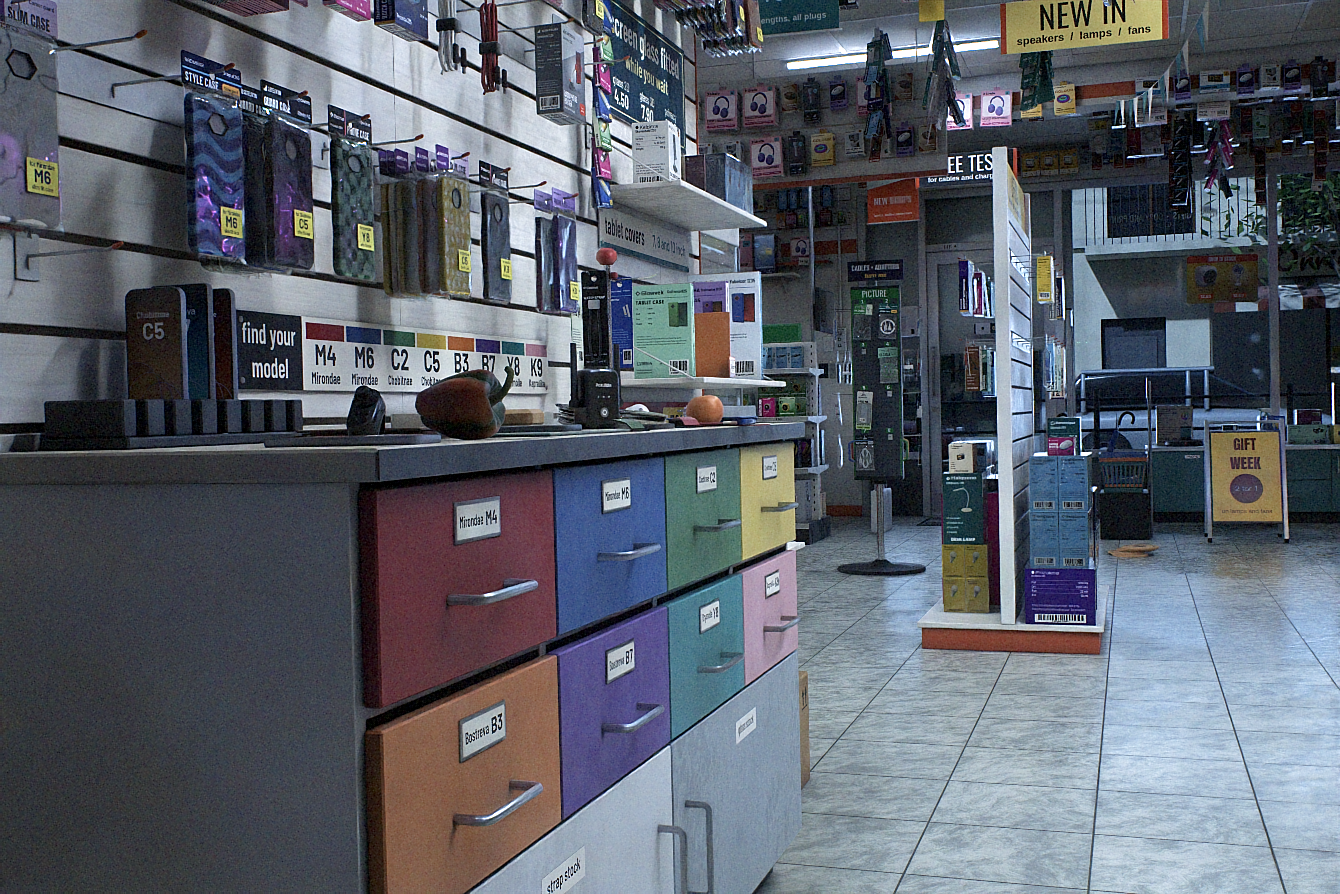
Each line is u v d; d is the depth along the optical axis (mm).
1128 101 8012
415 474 1175
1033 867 2587
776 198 11132
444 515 1259
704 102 7596
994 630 4872
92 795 1235
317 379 1844
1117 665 4556
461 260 1963
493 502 1352
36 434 1378
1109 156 10322
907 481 11054
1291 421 12513
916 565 7367
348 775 1148
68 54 1424
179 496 1196
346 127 1691
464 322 2268
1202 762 3310
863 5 6778
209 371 1471
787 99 7380
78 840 1242
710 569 2047
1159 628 5279
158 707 1209
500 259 2089
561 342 2654
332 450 1135
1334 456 9470
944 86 6519
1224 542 8408
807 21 4656
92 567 1228
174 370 1436
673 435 1838
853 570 7235
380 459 1121
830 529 9964
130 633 1217
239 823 1185
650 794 1779
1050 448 4902
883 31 7256
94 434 1340
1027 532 5524
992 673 4469
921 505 11022
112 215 1487
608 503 1648
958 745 3531
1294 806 2935
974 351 5145
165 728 1207
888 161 7275
